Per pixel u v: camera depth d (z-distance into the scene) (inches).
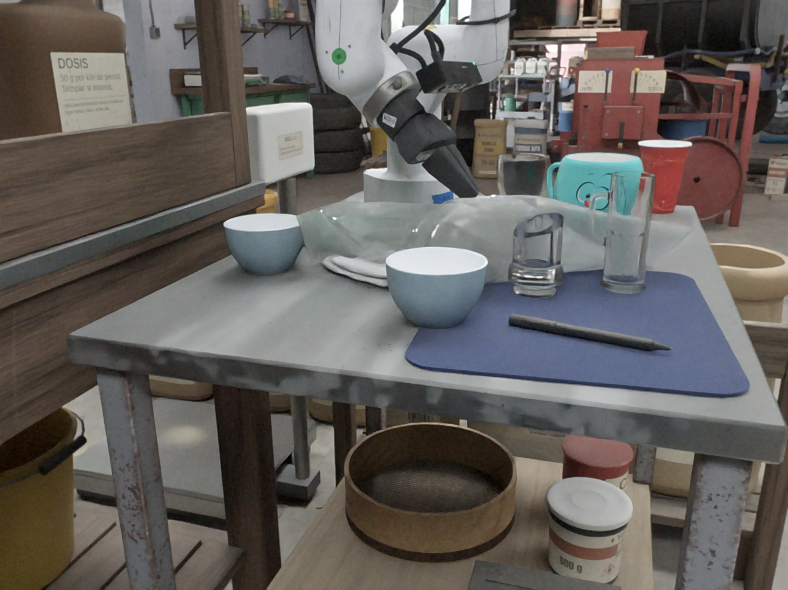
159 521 29.01
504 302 28.26
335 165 270.65
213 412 78.19
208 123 37.93
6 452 49.94
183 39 215.61
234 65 39.82
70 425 47.30
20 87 29.59
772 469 52.70
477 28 36.03
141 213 33.26
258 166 54.79
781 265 56.02
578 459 47.04
